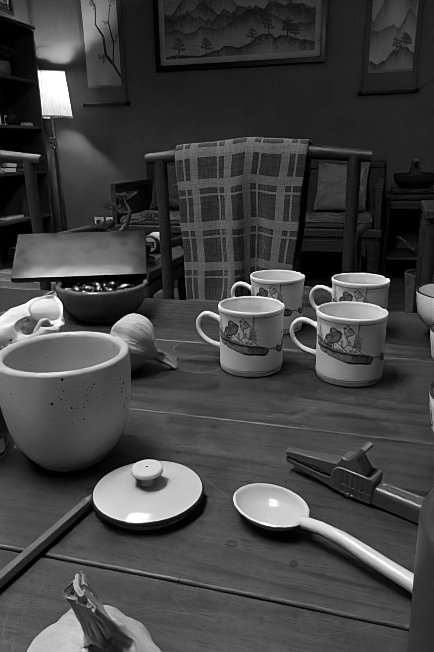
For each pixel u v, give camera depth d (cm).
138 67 458.4
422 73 405.1
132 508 33.4
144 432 44.8
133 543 32.3
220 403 49.6
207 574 29.8
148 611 27.6
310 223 381.5
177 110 459.4
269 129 443.9
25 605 28.1
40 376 35.4
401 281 419.1
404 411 47.5
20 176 434.4
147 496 34.3
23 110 443.5
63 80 454.9
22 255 77.5
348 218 159.5
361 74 415.7
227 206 164.6
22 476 39.1
